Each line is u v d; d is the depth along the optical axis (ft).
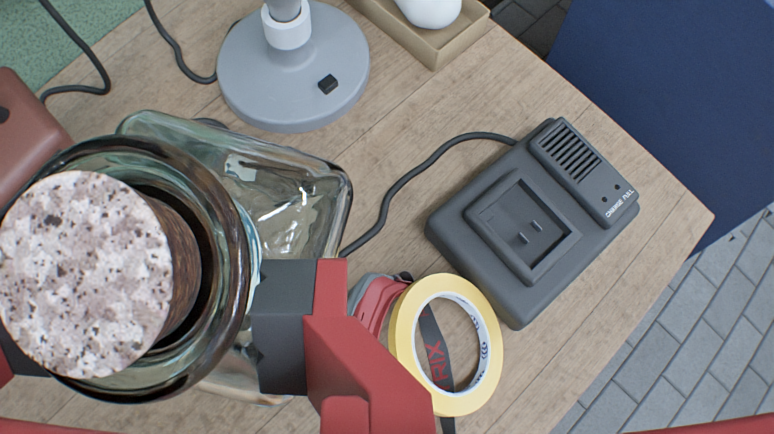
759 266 4.928
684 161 3.258
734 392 4.513
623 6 2.829
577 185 1.611
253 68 1.795
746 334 4.696
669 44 2.764
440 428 1.542
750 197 2.995
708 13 2.437
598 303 1.681
